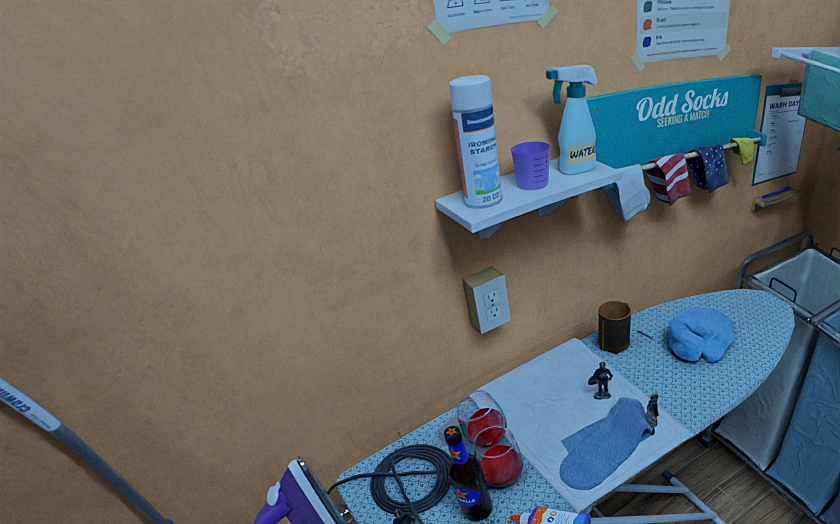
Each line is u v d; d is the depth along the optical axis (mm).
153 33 483
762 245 1709
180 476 870
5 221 498
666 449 1137
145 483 817
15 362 574
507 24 738
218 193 633
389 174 813
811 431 1787
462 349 1196
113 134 510
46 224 519
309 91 625
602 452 1115
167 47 495
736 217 1521
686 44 977
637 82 987
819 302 1851
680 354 1272
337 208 791
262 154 642
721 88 1109
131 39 476
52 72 458
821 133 1494
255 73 563
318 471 1125
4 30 429
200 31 503
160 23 481
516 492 1072
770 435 1965
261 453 988
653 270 1447
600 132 1009
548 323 1323
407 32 652
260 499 1051
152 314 668
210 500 954
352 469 1100
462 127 754
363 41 623
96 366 646
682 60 1007
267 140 633
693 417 1193
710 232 1492
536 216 1084
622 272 1373
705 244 1515
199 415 834
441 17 665
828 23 1164
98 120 496
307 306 872
